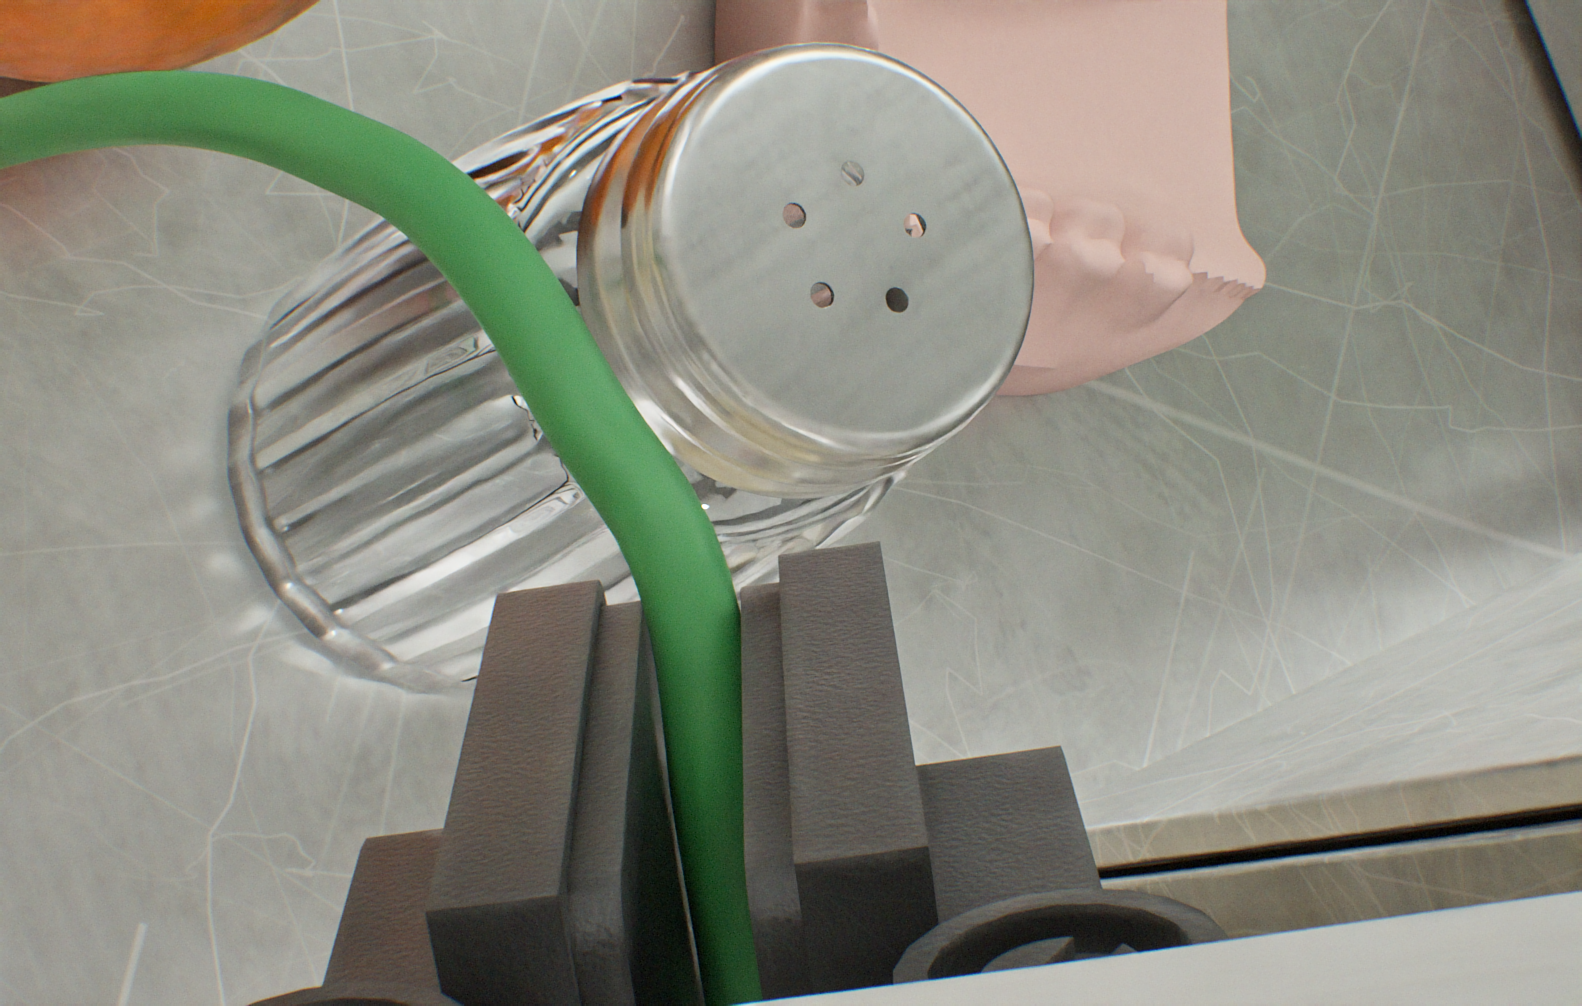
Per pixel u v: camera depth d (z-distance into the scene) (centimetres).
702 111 23.7
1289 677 37.4
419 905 13.0
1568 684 29.6
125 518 31.0
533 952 11.0
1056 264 33.4
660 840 13.5
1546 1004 6.7
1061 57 35.7
